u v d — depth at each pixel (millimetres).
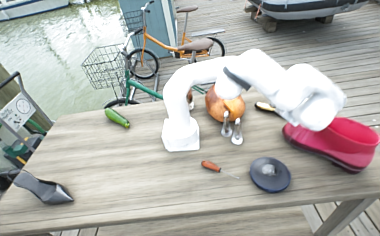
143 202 636
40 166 826
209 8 5855
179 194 639
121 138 882
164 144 773
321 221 1255
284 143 729
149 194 654
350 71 2423
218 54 3360
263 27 3915
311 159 663
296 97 473
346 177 599
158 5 3004
